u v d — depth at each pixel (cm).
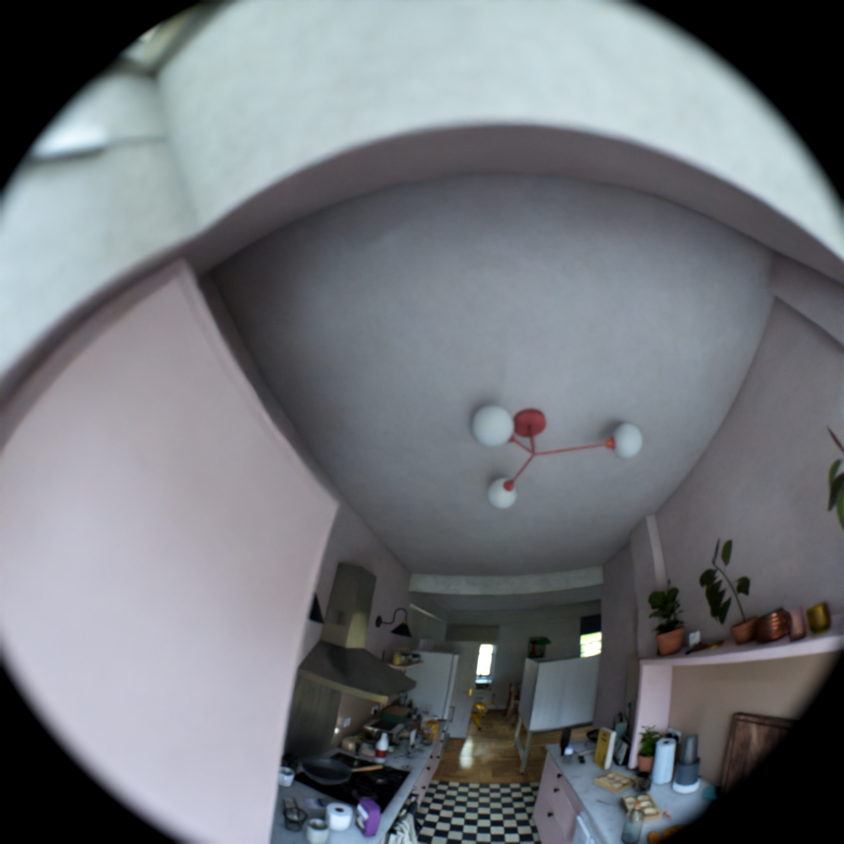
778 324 27.6
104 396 13.4
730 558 55.6
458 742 200.2
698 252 36.3
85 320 9.4
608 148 11.2
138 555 15.4
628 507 142.4
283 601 38.5
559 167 27.5
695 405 76.6
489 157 24.5
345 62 5.5
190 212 15.4
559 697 163.3
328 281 71.8
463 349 84.4
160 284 18.4
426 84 7.9
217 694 16.4
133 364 16.9
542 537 182.4
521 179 42.7
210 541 27.0
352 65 5.9
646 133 5.9
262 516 38.3
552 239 53.3
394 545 226.1
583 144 12.2
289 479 46.3
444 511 164.3
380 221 57.2
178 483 23.5
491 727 254.7
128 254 10.1
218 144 9.9
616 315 63.8
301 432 127.2
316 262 67.1
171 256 18.1
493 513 159.5
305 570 46.8
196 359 26.6
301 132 11.3
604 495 133.9
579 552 206.9
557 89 6.0
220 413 31.5
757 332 39.7
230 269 67.2
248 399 37.0
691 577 84.1
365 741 101.2
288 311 80.2
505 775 96.9
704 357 60.3
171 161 8.9
